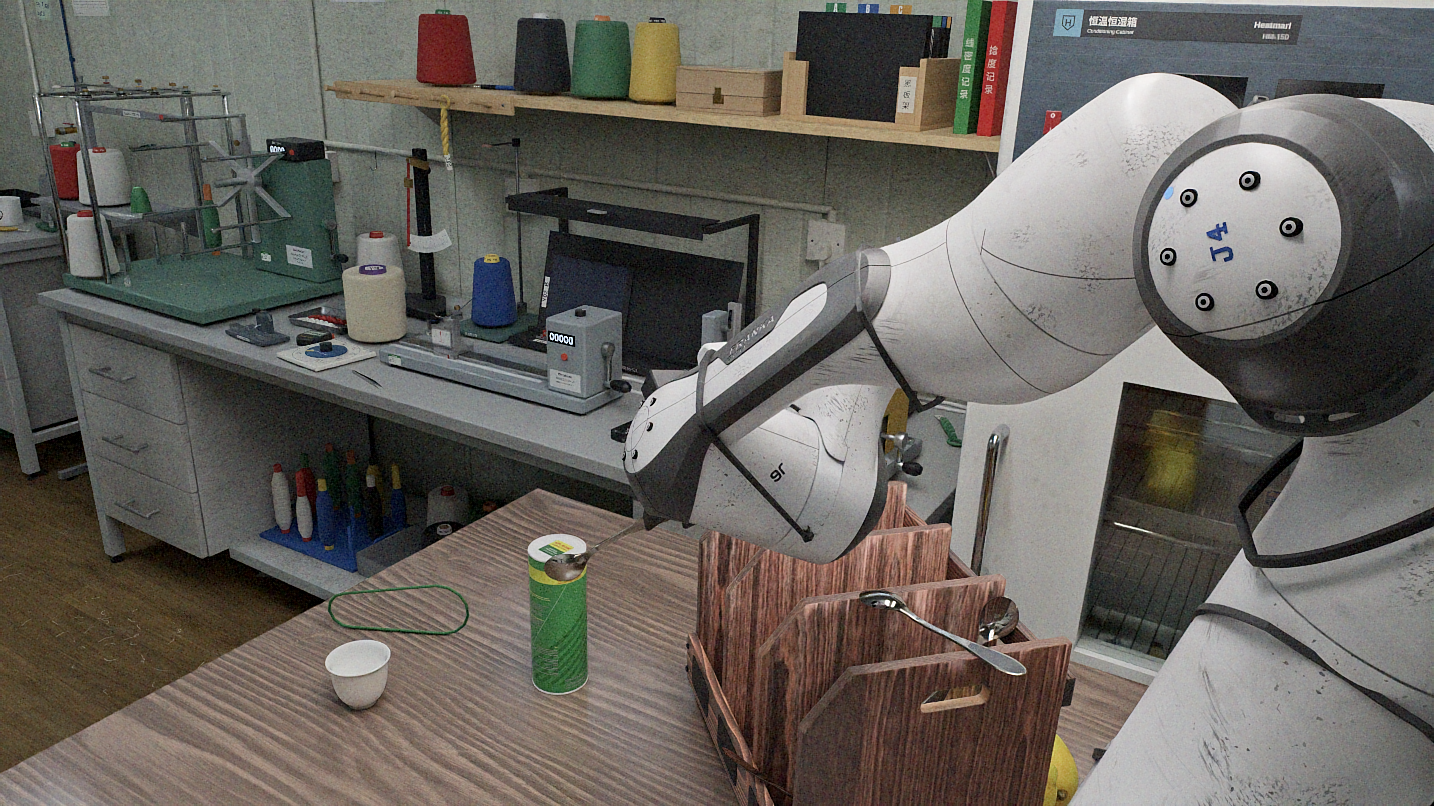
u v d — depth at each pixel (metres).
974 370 0.526
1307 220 0.328
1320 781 0.395
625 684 1.219
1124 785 0.450
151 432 2.607
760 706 0.947
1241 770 0.412
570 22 2.349
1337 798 0.395
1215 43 1.133
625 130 2.355
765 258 2.259
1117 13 1.175
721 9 2.143
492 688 1.203
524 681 1.218
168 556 2.980
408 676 1.219
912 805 0.893
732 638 1.046
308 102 2.887
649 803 1.036
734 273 2.168
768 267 2.261
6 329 3.247
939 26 1.778
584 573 1.167
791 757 0.980
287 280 2.687
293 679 1.206
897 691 0.842
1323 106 0.339
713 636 1.172
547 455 1.839
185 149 3.248
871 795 0.875
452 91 2.218
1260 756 0.406
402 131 2.727
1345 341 0.333
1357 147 0.325
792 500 0.667
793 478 0.666
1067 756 1.032
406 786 1.046
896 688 0.841
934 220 2.033
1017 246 0.484
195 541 2.649
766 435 0.665
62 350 3.448
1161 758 0.440
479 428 1.912
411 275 2.869
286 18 2.836
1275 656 0.399
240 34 2.955
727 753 0.934
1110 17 1.180
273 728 1.123
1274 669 0.400
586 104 2.062
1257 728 0.406
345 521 2.842
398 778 1.057
